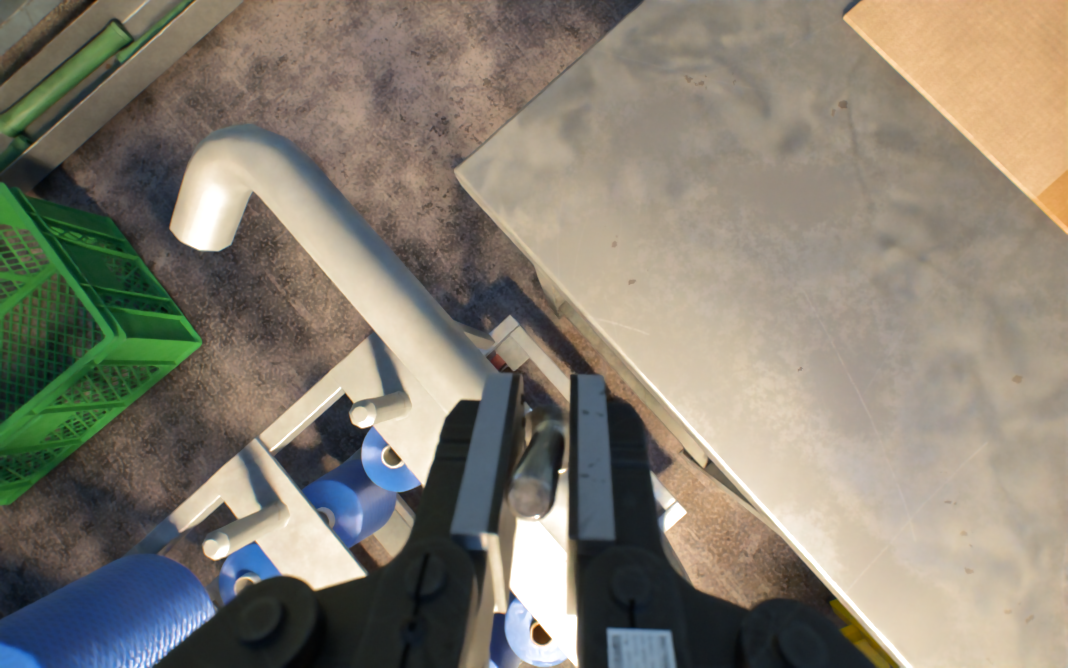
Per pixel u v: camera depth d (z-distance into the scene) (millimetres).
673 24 364
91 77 1224
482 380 164
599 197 358
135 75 1180
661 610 59
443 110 1207
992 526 329
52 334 1220
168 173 1234
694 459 1019
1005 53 346
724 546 1102
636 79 363
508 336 1025
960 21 349
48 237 1006
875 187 348
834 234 347
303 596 61
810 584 1087
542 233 359
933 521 331
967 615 326
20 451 1052
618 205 357
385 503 926
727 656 60
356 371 501
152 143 1242
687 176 356
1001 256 340
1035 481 329
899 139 350
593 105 363
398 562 65
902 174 348
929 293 341
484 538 69
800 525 335
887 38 351
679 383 346
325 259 170
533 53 1205
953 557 329
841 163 351
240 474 500
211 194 191
